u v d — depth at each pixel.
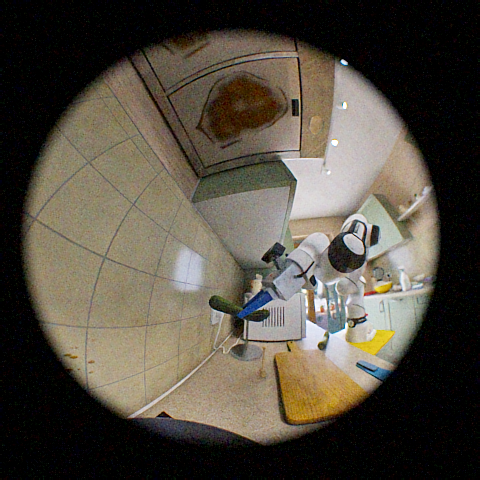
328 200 1.314
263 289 0.276
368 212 0.825
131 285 0.121
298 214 1.729
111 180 0.094
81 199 0.056
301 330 0.367
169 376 0.108
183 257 0.262
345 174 0.853
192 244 0.307
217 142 0.251
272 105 0.143
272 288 0.234
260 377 0.159
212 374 0.173
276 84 0.094
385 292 0.438
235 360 0.254
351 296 0.359
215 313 0.366
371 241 0.247
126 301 0.105
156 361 0.105
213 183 0.318
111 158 0.084
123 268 0.114
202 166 0.325
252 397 0.092
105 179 0.084
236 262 0.820
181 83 0.093
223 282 0.514
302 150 0.234
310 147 0.218
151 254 0.171
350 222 0.244
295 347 0.276
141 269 0.145
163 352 0.128
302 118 0.152
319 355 0.177
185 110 0.159
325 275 0.222
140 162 0.138
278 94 0.115
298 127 0.178
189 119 0.184
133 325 0.101
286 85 0.090
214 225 0.428
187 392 0.094
